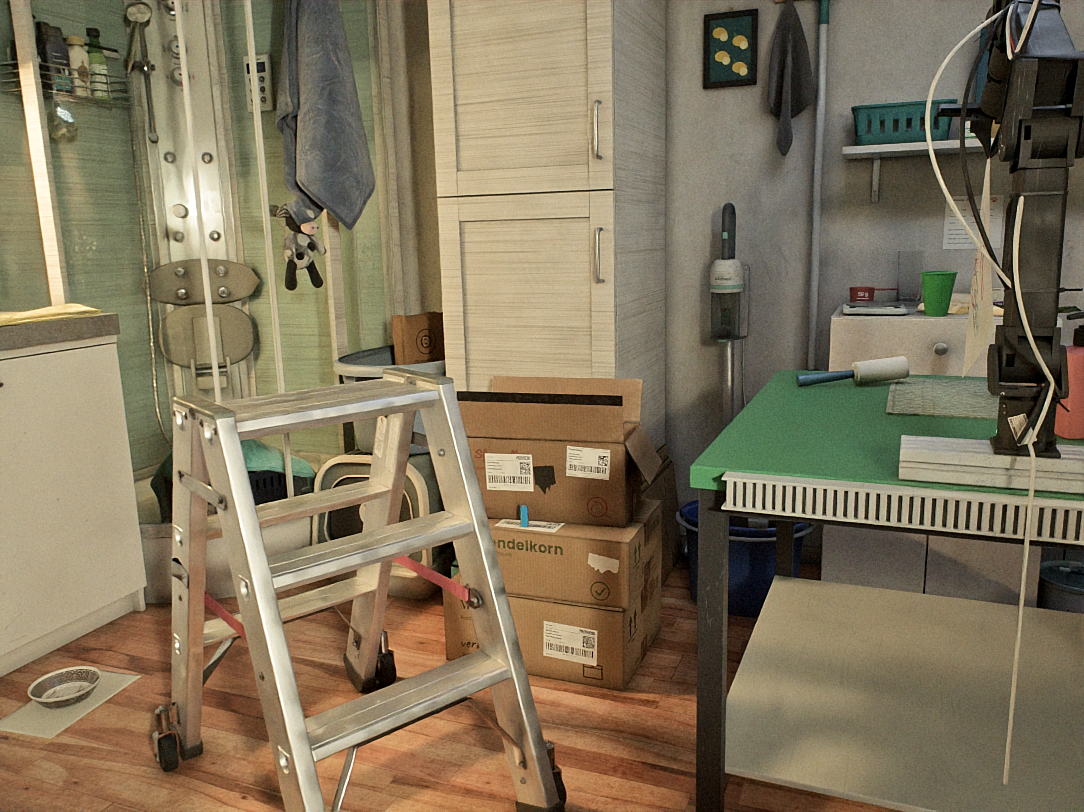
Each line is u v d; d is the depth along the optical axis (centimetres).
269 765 169.9
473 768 167.2
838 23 233.2
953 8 222.6
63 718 188.6
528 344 227.7
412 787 161.9
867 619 175.0
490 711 187.1
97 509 225.2
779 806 153.9
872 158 236.5
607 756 169.9
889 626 171.7
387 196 286.4
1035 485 101.7
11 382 201.3
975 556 209.1
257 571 125.1
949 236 233.1
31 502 207.6
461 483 150.2
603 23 203.5
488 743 175.3
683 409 270.4
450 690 140.2
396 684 142.6
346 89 235.1
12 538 203.5
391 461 168.8
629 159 221.3
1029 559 204.8
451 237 229.2
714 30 244.4
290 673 124.6
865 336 208.9
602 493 195.3
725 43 244.0
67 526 217.1
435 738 177.5
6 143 252.8
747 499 111.3
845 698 146.0
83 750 176.6
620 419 190.4
